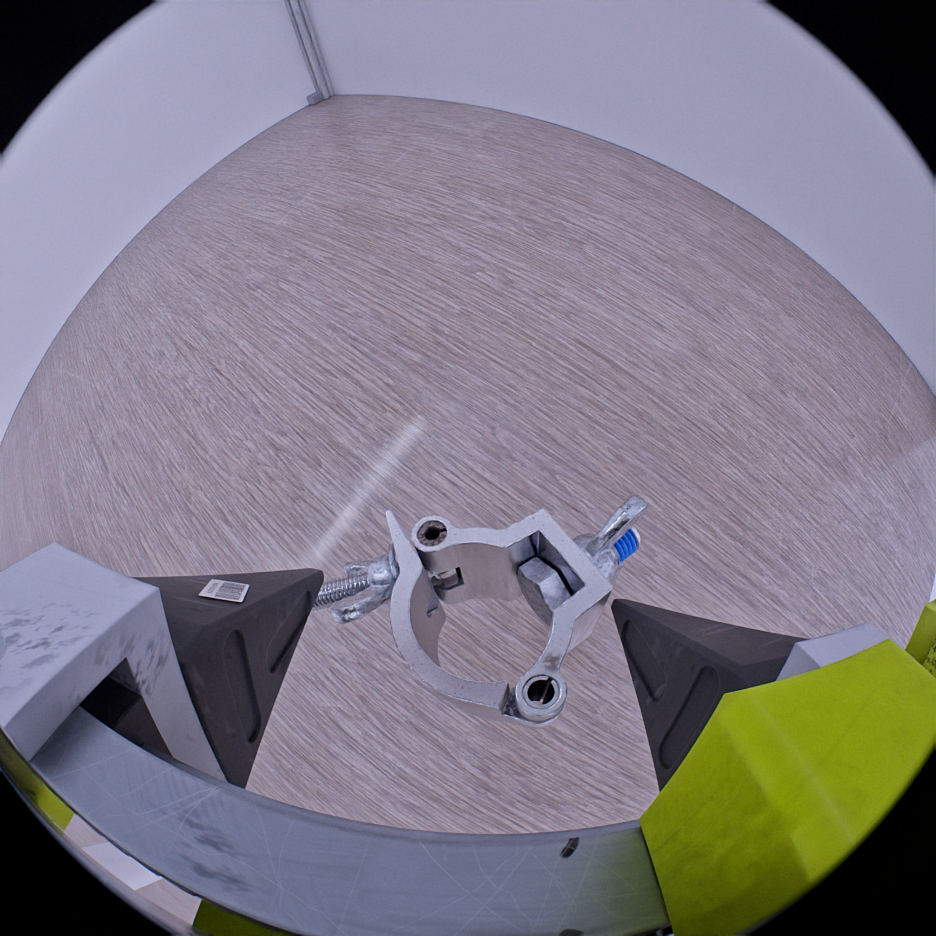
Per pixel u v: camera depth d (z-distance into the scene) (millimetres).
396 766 158
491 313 233
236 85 300
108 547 211
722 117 190
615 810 138
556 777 150
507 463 203
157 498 218
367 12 240
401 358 228
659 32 145
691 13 103
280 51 297
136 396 250
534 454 203
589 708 160
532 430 207
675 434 198
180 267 297
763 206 238
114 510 219
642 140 271
